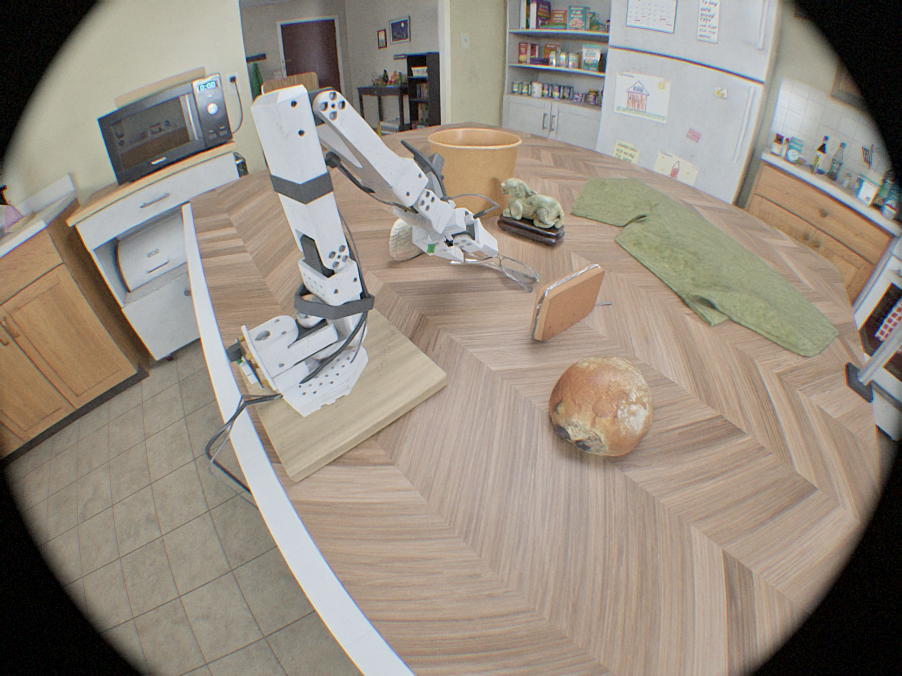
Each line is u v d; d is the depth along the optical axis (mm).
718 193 1141
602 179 834
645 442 278
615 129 1401
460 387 339
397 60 3688
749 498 212
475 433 299
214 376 348
